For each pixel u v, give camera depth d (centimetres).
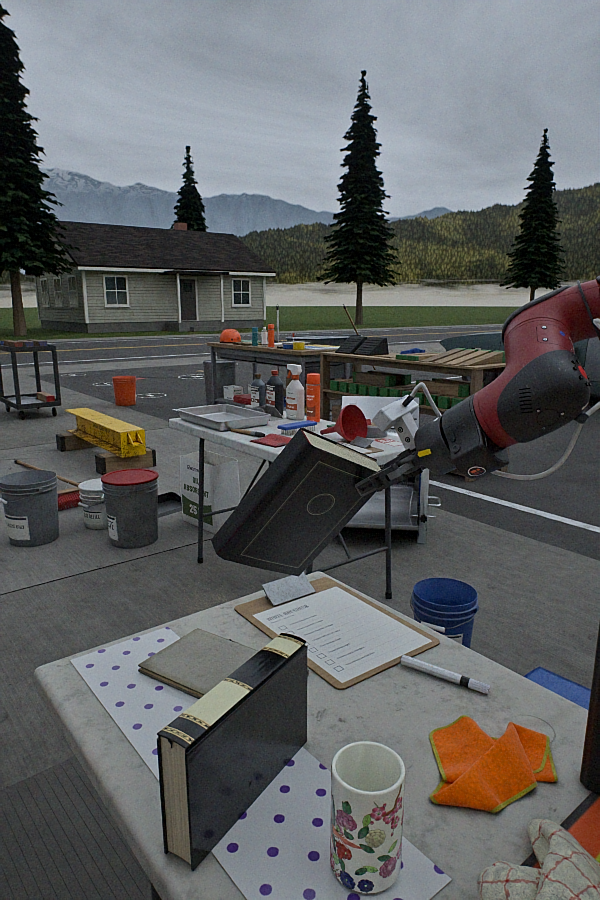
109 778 74.5
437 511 394.1
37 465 507.3
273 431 277.2
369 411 381.9
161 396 883.8
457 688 91.8
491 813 69.2
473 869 62.3
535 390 72.5
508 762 73.7
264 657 73.2
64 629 251.3
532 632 248.7
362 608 115.3
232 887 60.4
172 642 104.1
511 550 331.6
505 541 344.2
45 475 354.5
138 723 83.9
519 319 81.2
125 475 340.4
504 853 64.1
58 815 158.7
